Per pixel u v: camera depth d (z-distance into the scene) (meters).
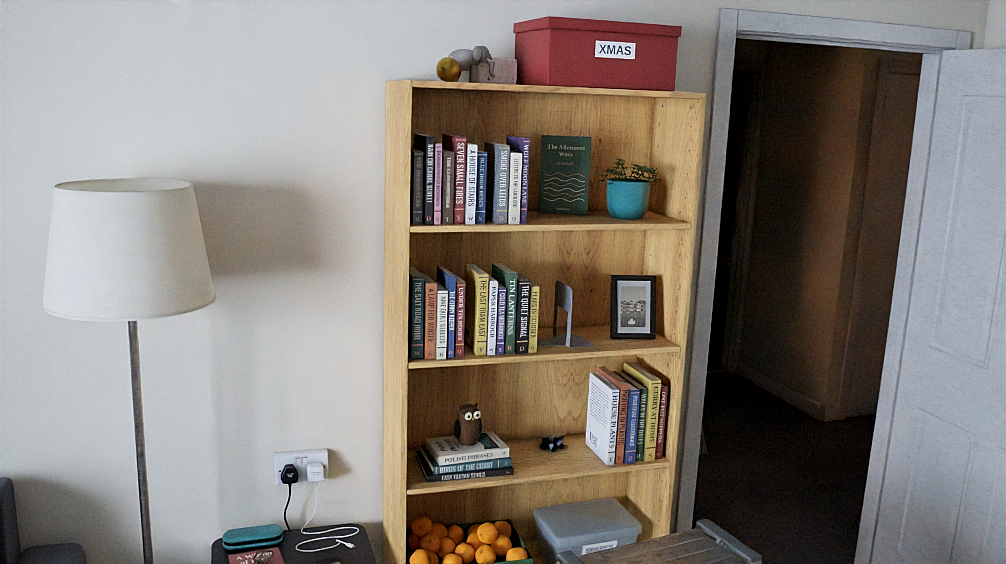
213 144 2.151
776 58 5.242
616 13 2.403
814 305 4.978
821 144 4.871
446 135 2.171
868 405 5.022
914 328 2.933
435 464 2.280
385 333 2.345
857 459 4.403
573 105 2.401
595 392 2.475
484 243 2.407
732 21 2.502
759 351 5.517
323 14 2.165
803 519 3.739
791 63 5.103
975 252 2.662
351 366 2.385
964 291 2.709
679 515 2.823
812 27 2.589
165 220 1.846
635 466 2.414
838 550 3.479
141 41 2.049
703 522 2.080
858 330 4.878
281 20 2.137
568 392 2.590
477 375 2.487
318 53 2.182
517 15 2.319
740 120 8.892
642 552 1.968
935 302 2.831
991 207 2.596
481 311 2.202
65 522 2.233
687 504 2.824
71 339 2.143
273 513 2.406
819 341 4.944
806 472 4.228
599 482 2.693
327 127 2.228
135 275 1.808
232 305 2.250
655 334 2.430
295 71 2.174
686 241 2.330
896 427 3.027
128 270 1.802
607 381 2.442
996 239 2.581
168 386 2.243
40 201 2.054
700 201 2.613
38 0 1.961
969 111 2.669
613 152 2.469
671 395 2.434
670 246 2.415
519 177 2.146
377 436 2.453
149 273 1.823
